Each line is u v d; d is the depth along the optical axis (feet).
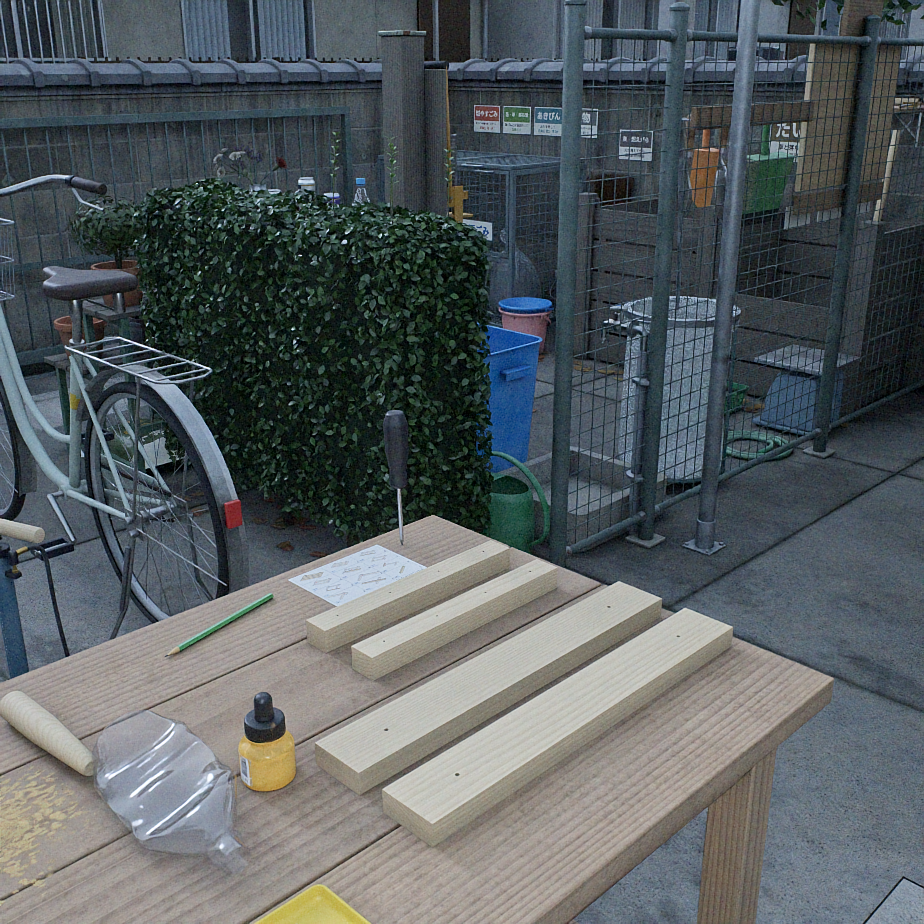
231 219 9.404
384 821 2.980
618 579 9.844
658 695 3.571
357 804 3.049
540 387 15.724
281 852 2.864
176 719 3.450
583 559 10.245
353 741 3.202
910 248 14.517
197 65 17.196
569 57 8.073
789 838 6.542
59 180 9.799
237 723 3.427
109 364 7.801
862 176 12.197
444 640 3.884
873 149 12.223
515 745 3.181
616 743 3.319
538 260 19.733
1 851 2.872
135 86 16.496
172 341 10.795
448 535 4.794
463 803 2.932
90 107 16.149
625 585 4.156
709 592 9.596
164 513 8.434
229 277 9.538
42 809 3.031
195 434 7.585
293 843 2.897
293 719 3.447
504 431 11.454
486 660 3.636
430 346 8.581
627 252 16.119
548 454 11.778
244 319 9.626
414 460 8.705
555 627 3.848
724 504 11.515
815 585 9.717
